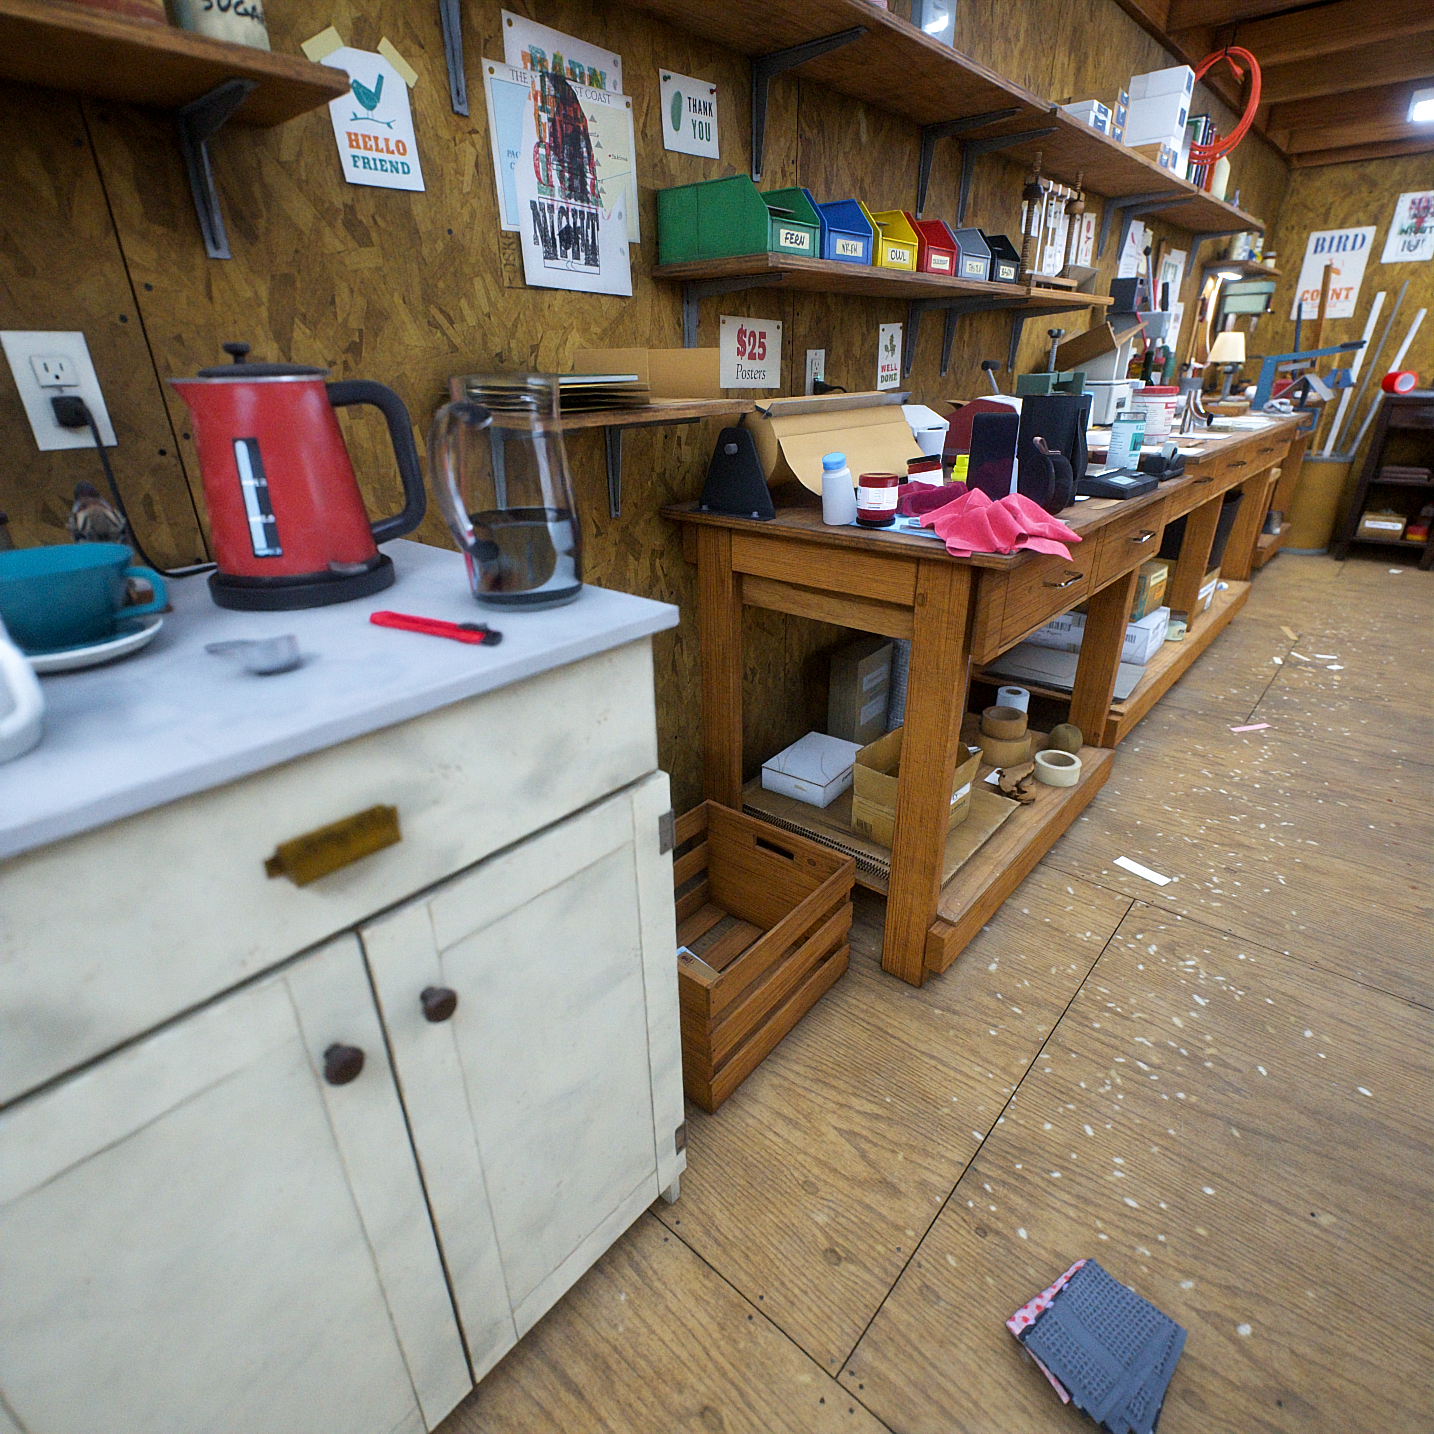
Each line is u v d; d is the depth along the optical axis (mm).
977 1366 964
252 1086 585
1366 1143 1227
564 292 1264
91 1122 506
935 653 1277
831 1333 999
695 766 1854
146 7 706
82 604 623
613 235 1301
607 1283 1057
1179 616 2728
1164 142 2517
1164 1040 1416
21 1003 462
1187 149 2629
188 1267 585
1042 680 2391
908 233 1546
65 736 525
